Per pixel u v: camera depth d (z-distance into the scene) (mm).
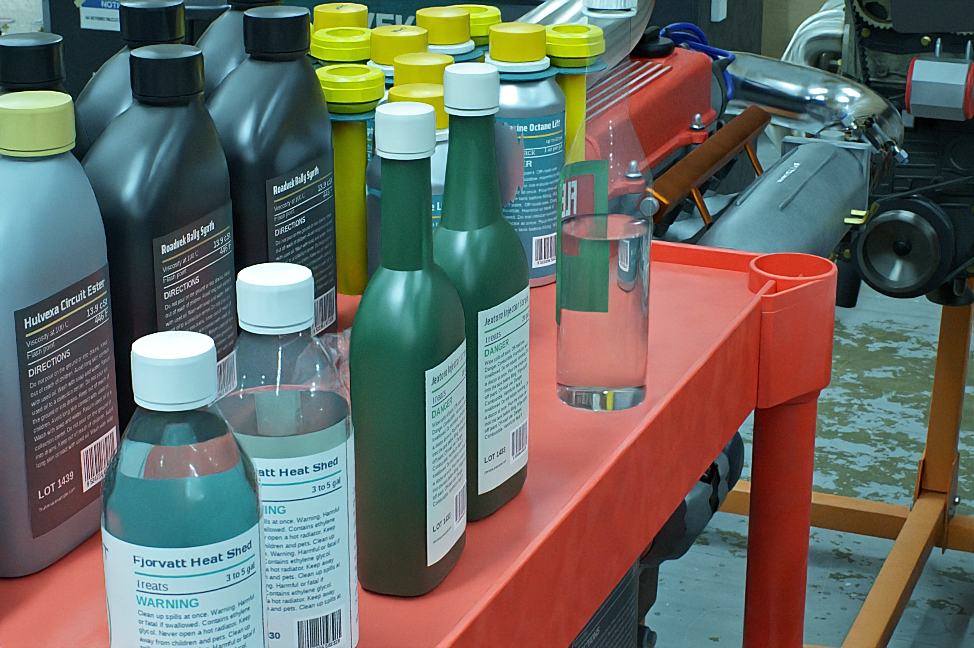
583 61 1414
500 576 967
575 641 1386
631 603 1501
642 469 1150
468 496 1045
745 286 1430
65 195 981
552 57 1417
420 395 937
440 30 1434
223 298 1129
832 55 3161
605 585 1112
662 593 3472
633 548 1154
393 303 931
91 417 1016
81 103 1207
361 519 964
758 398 1387
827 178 1966
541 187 1401
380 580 970
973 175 2821
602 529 1093
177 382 747
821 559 3597
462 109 1003
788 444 1442
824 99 2359
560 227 1176
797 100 2380
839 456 4039
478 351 1020
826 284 1401
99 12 5194
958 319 3461
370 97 1279
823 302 1404
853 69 2913
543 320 1360
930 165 2864
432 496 958
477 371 1024
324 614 862
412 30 1381
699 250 1471
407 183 926
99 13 5195
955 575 3536
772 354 1377
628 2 1132
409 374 931
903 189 2890
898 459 4024
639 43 2036
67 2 5223
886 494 3864
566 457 1139
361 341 934
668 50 2040
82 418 1008
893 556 3266
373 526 962
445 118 1201
